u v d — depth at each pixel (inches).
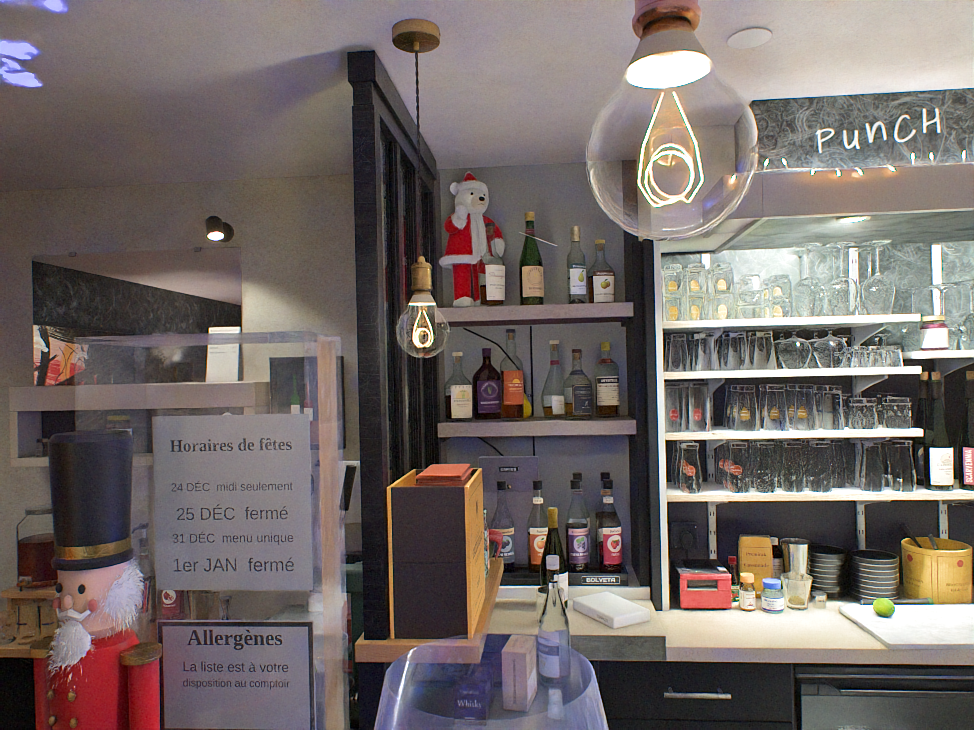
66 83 67.15
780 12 56.89
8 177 97.06
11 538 103.60
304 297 99.69
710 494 84.43
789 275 93.58
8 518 103.65
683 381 94.79
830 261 93.11
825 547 92.12
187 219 101.26
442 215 97.94
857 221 76.58
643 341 86.60
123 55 61.68
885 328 92.47
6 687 97.30
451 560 60.43
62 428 102.41
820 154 74.62
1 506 103.75
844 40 62.05
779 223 77.63
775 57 65.12
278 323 100.02
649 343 84.24
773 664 73.43
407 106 74.87
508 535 88.28
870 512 92.60
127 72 65.08
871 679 73.63
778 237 85.98
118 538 23.45
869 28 59.94
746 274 94.08
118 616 23.40
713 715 73.97
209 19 55.88
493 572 80.47
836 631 76.45
